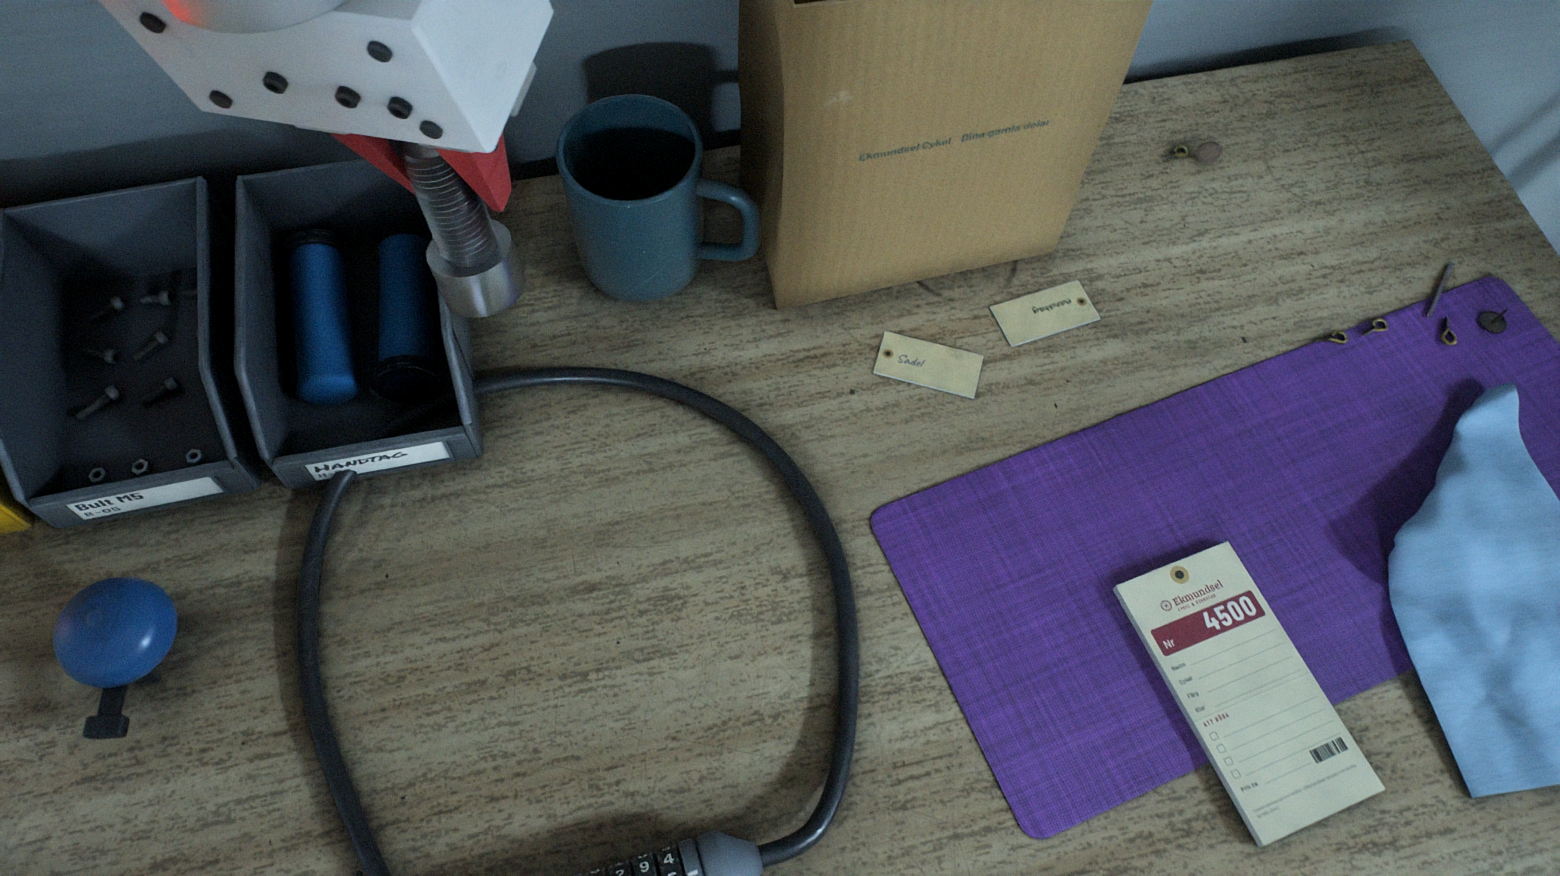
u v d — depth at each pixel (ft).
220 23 0.870
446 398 2.072
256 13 0.858
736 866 1.660
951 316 2.251
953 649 1.926
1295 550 2.035
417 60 0.901
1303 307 2.292
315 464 1.959
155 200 2.052
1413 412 2.180
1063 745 1.856
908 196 2.012
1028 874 1.764
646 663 1.899
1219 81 2.581
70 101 2.026
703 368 2.174
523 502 2.029
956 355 2.203
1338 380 2.208
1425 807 1.834
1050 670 1.914
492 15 0.961
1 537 1.963
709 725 1.854
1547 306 2.315
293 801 1.775
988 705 1.883
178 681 1.857
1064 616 1.960
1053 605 1.969
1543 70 3.030
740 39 1.990
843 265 2.159
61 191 2.199
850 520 2.035
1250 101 2.555
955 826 1.794
